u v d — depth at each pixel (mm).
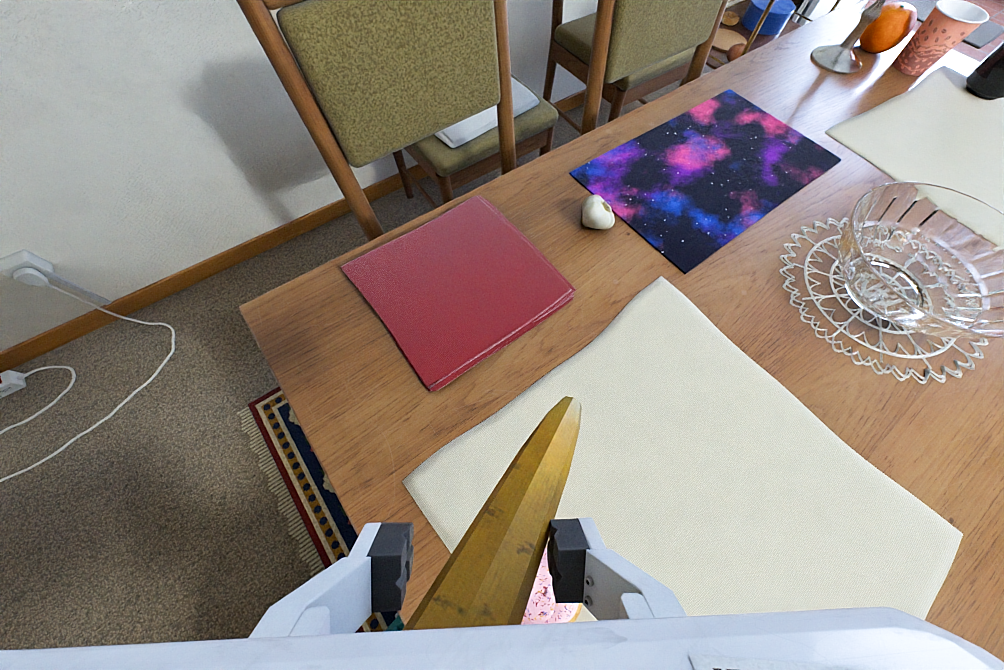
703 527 340
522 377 398
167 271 1222
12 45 714
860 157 578
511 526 111
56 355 1170
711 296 453
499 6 585
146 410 1105
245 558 950
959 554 338
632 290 453
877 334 438
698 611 312
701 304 447
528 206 508
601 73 716
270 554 956
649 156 557
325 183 1328
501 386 393
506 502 117
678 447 371
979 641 310
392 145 621
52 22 722
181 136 977
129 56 816
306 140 1177
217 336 1218
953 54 2143
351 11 465
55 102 801
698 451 370
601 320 433
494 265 447
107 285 1142
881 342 432
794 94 645
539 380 397
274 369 393
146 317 1239
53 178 889
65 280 1057
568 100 1751
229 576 932
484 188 520
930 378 415
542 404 385
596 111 780
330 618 90
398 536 109
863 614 78
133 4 765
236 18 873
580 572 107
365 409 377
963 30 610
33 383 1129
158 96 892
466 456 360
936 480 366
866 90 659
